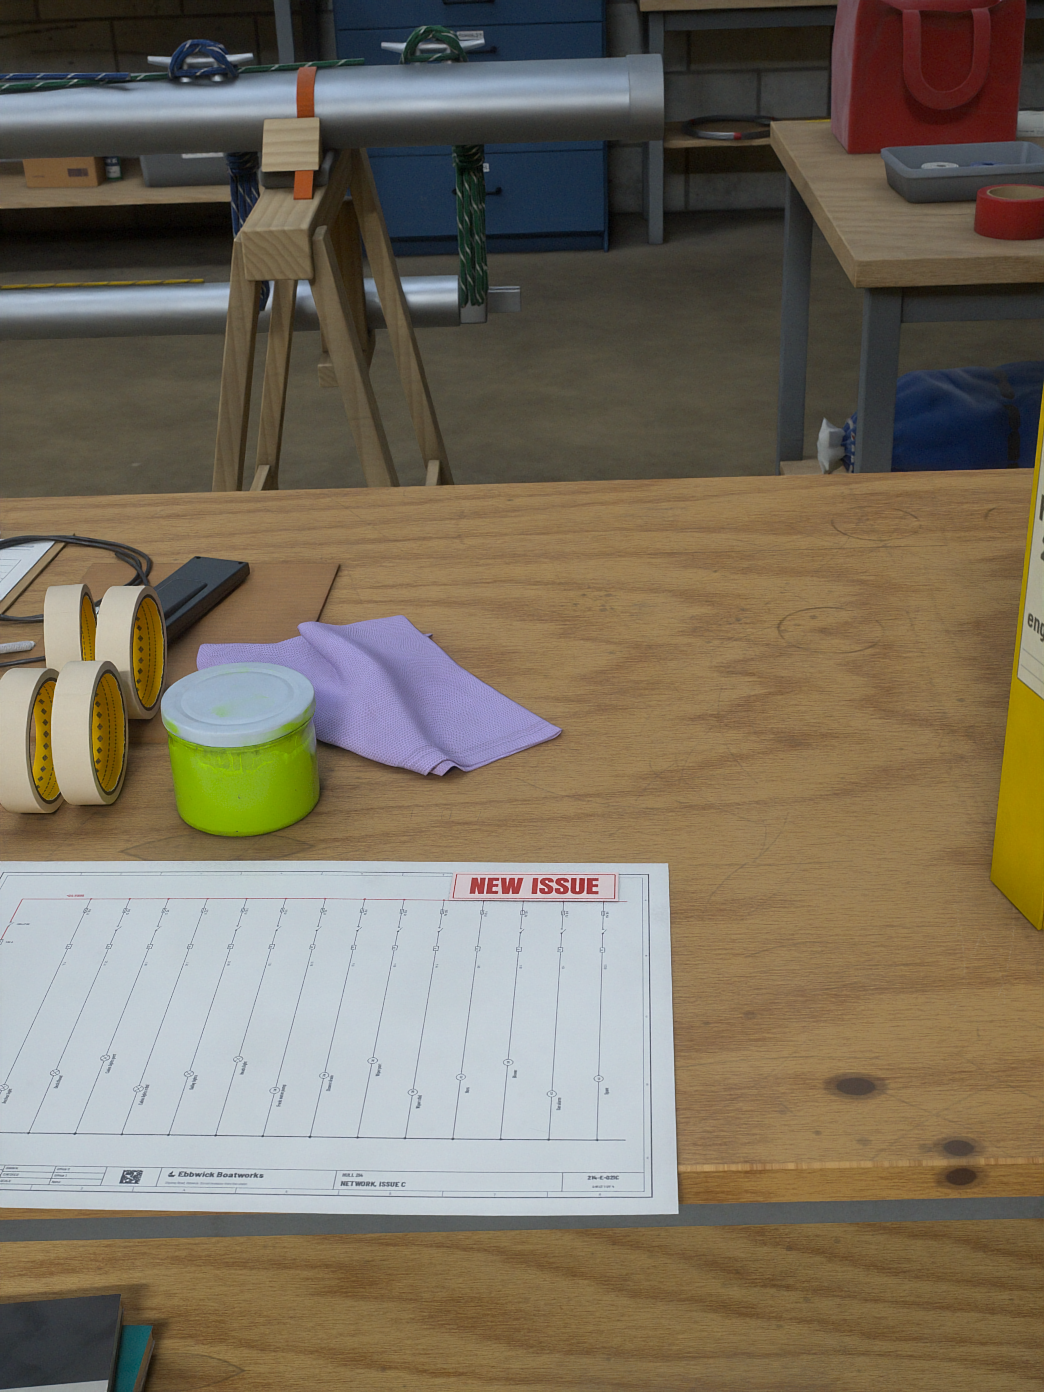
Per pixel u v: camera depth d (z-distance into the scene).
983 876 1.074
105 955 1.030
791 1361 1.475
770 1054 0.937
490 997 0.984
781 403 3.292
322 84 2.575
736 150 5.813
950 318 2.390
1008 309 2.384
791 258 3.165
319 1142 0.887
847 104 2.836
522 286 5.182
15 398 4.437
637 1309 1.529
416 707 1.250
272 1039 0.958
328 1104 0.912
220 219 5.919
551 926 1.041
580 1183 0.856
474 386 4.406
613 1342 1.498
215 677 1.164
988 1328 1.499
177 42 5.659
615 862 1.100
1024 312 2.386
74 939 1.045
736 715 1.257
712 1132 0.886
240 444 2.535
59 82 2.583
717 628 1.379
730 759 1.204
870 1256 1.573
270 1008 0.981
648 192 5.497
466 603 1.433
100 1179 0.869
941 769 1.184
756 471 3.848
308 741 1.140
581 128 2.585
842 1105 0.901
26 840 1.143
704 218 5.824
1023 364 3.093
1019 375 3.055
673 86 5.720
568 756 1.215
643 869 1.091
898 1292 1.536
